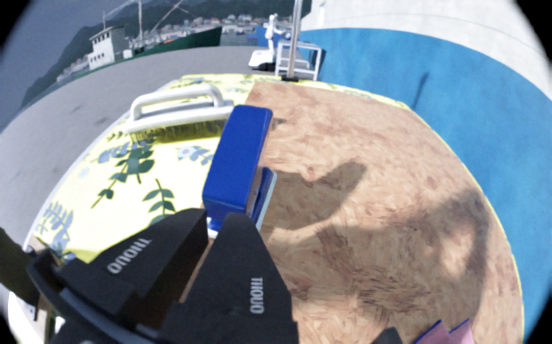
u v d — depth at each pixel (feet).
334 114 1.338
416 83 2.783
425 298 0.413
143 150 0.880
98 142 0.928
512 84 0.598
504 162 0.994
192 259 0.290
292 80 1.917
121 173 0.742
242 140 0.486
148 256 0.204
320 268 0.519
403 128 1.371
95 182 0.679
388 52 3.617
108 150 0.868
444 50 1.753
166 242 0.241
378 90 4.415
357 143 1.058
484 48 0.864
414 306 0.401
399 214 0.684
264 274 0.213
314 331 0.381
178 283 0.231
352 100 1.678
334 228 0.626
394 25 3.028
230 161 0.473
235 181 0.458
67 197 0.578
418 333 0.327
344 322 0.396
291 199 0.709
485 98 1.186
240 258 0.237
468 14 0.810
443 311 0.358
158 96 0.791
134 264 0.183
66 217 0.502
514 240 0.692
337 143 1.030
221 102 0.916
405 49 2.891
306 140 1.019
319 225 0.633
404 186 0.816
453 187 0.856
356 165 0.898
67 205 0.547
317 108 1.386
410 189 0.803
